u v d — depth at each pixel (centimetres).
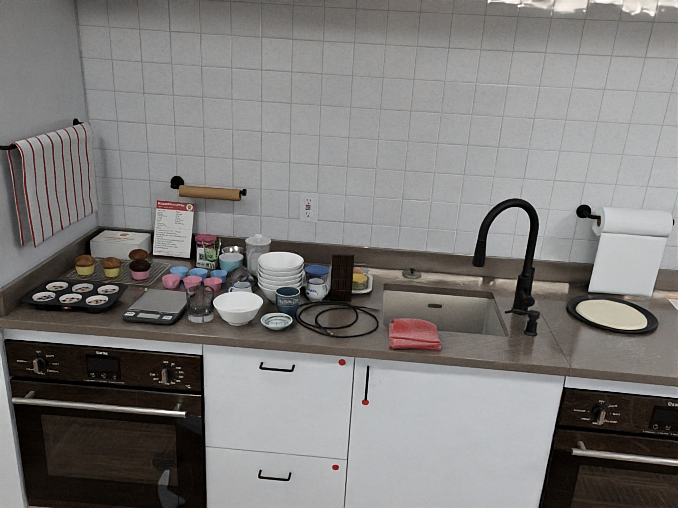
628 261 215.6
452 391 178.7
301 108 217.5
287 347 175.1
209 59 214.2
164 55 214.9
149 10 210.2
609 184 218.4
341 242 234.0
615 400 174.5
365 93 213.9
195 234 235.9
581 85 207.6
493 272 231.3
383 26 205.9
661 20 199.0
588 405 175.7
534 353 176.6
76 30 213.4
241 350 179.5
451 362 172.5
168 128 223.9
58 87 204.2
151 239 237.7
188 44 213.0
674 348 184.7
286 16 207.2
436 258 231.1
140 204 235.1
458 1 201.5
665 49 201.8
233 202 231.8
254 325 183.5
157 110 221.9
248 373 182.1
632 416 175.8
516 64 206.8
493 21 202.7
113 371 184.4
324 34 208.2
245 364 181.1
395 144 219.3
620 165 215.8
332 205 229.1
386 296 223.0
